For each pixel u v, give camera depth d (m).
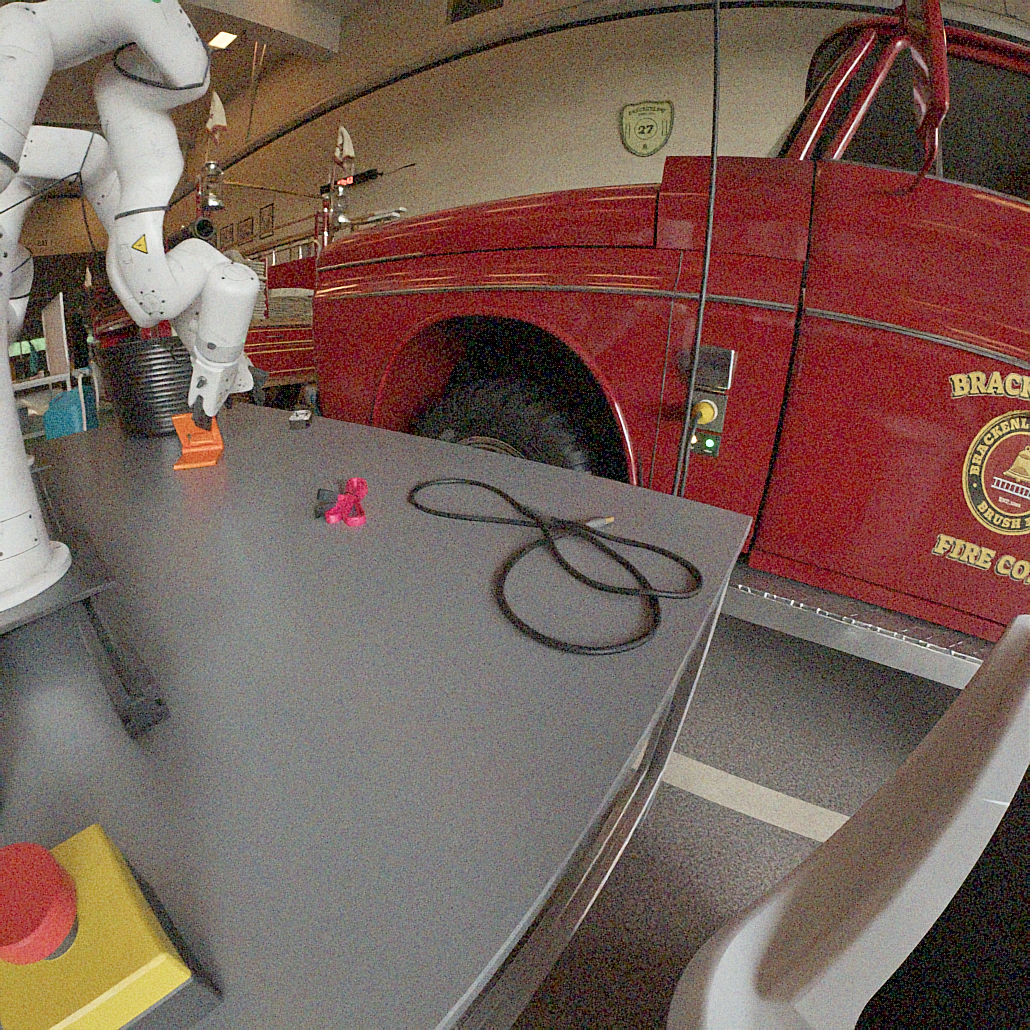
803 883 0.144
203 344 0.570
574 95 3.879
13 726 0.202
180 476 0.670
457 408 1.399
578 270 1.056
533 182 4.514
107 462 0.746
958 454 0.708
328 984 0.131
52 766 0.188
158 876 0.155
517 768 0.241
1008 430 0.629
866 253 0.710
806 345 0.818
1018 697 0.166
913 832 0.158
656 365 1.011
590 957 0.650
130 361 0.815
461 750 0.251
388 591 0.401
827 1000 0.095
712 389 0.945
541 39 3.741
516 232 1.101
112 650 0.254
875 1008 0.409
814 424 0.866
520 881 0.181
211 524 0.507
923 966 0.365
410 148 5.118
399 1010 0.126
